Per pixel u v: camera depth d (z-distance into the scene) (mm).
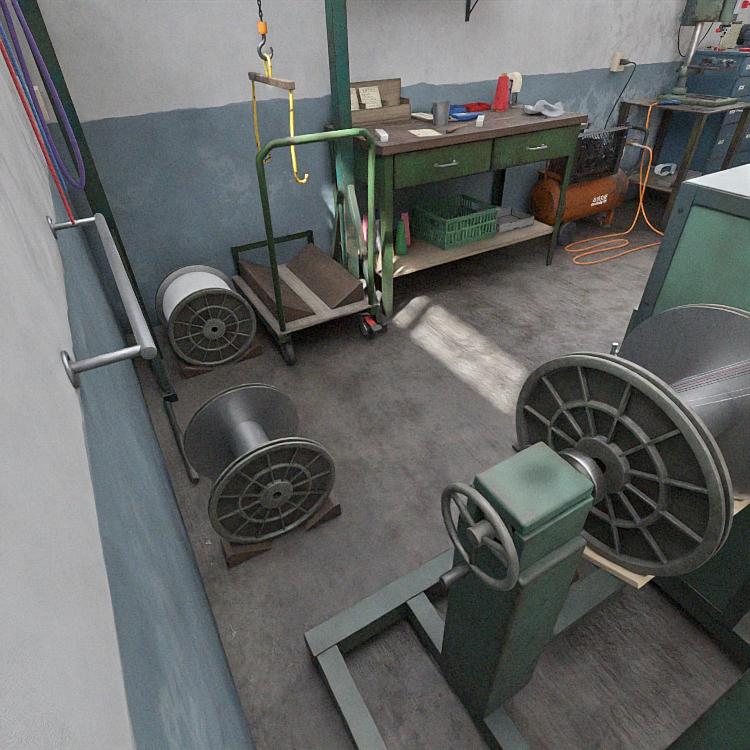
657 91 3367
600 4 2762
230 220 2319
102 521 383
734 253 825
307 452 1305
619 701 1065
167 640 471
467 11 2383
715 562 1053
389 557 1357
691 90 3355
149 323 1981
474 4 2334
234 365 2115
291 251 2566
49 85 1102
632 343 941
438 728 1032
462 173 2199
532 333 2276
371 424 1795
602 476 692
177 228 2215
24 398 296
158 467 1238
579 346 2181
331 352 2181
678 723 1030
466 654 900
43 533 243
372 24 2193
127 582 391
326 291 2205
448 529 711
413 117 2394
